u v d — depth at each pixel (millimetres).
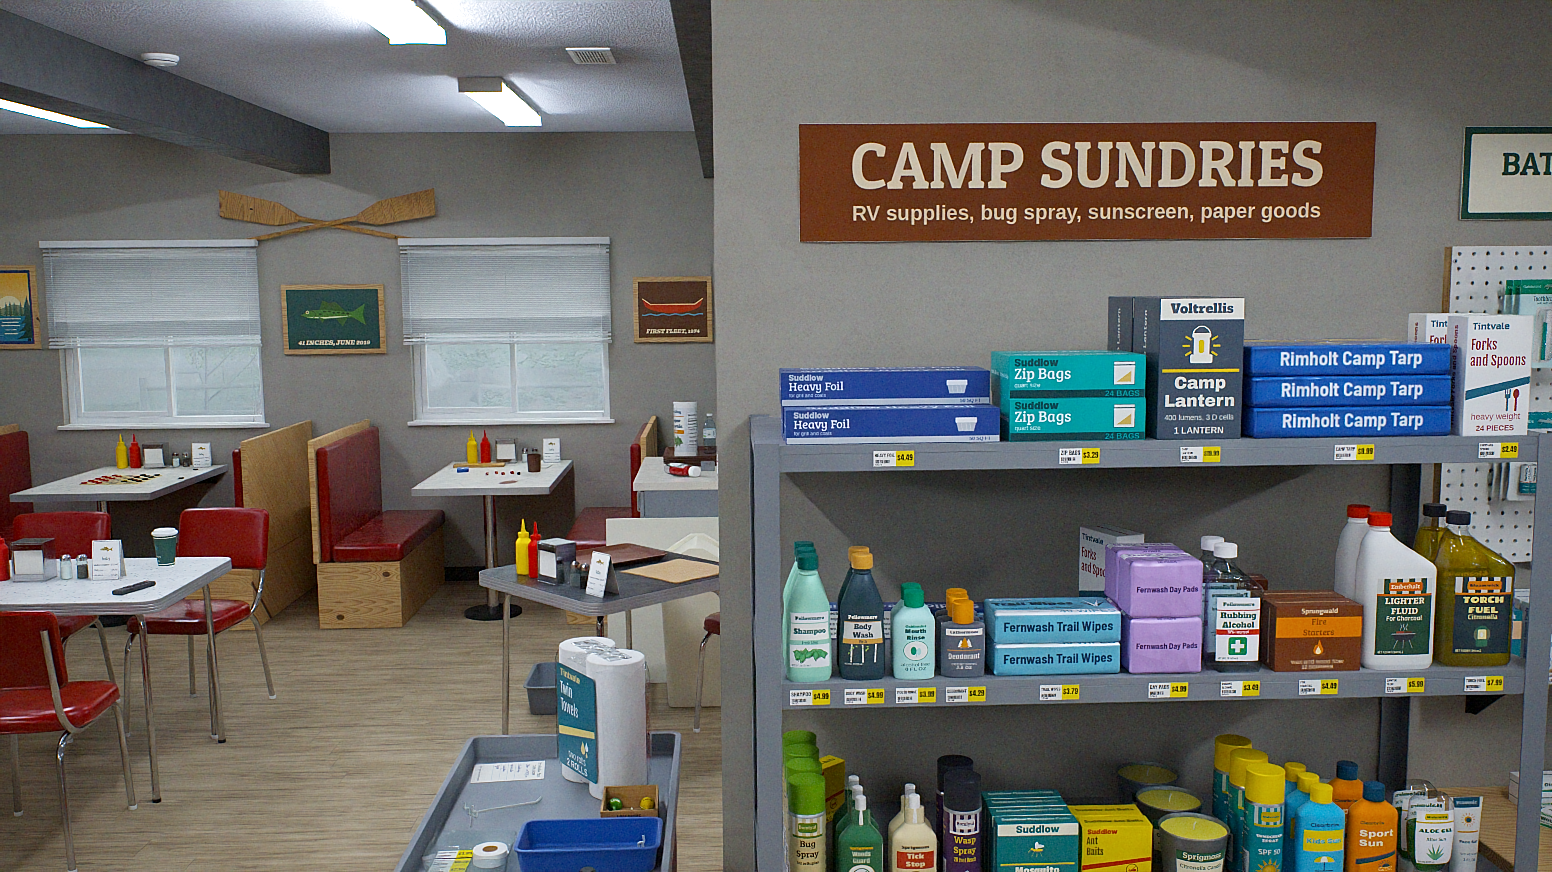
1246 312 2319
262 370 8048
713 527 6084
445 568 8223
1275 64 2272
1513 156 2300
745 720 2368
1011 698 1945
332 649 6709
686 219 8044
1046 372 1905
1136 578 1942
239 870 4180
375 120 7336
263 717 5661
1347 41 2273
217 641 6879
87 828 4515
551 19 4573
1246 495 2357
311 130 7564
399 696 5933
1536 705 1974
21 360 7985
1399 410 1928
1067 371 1906
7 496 7760
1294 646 1963
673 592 4731
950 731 2385
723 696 2361
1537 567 1950
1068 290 2303
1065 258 2296
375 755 5192
